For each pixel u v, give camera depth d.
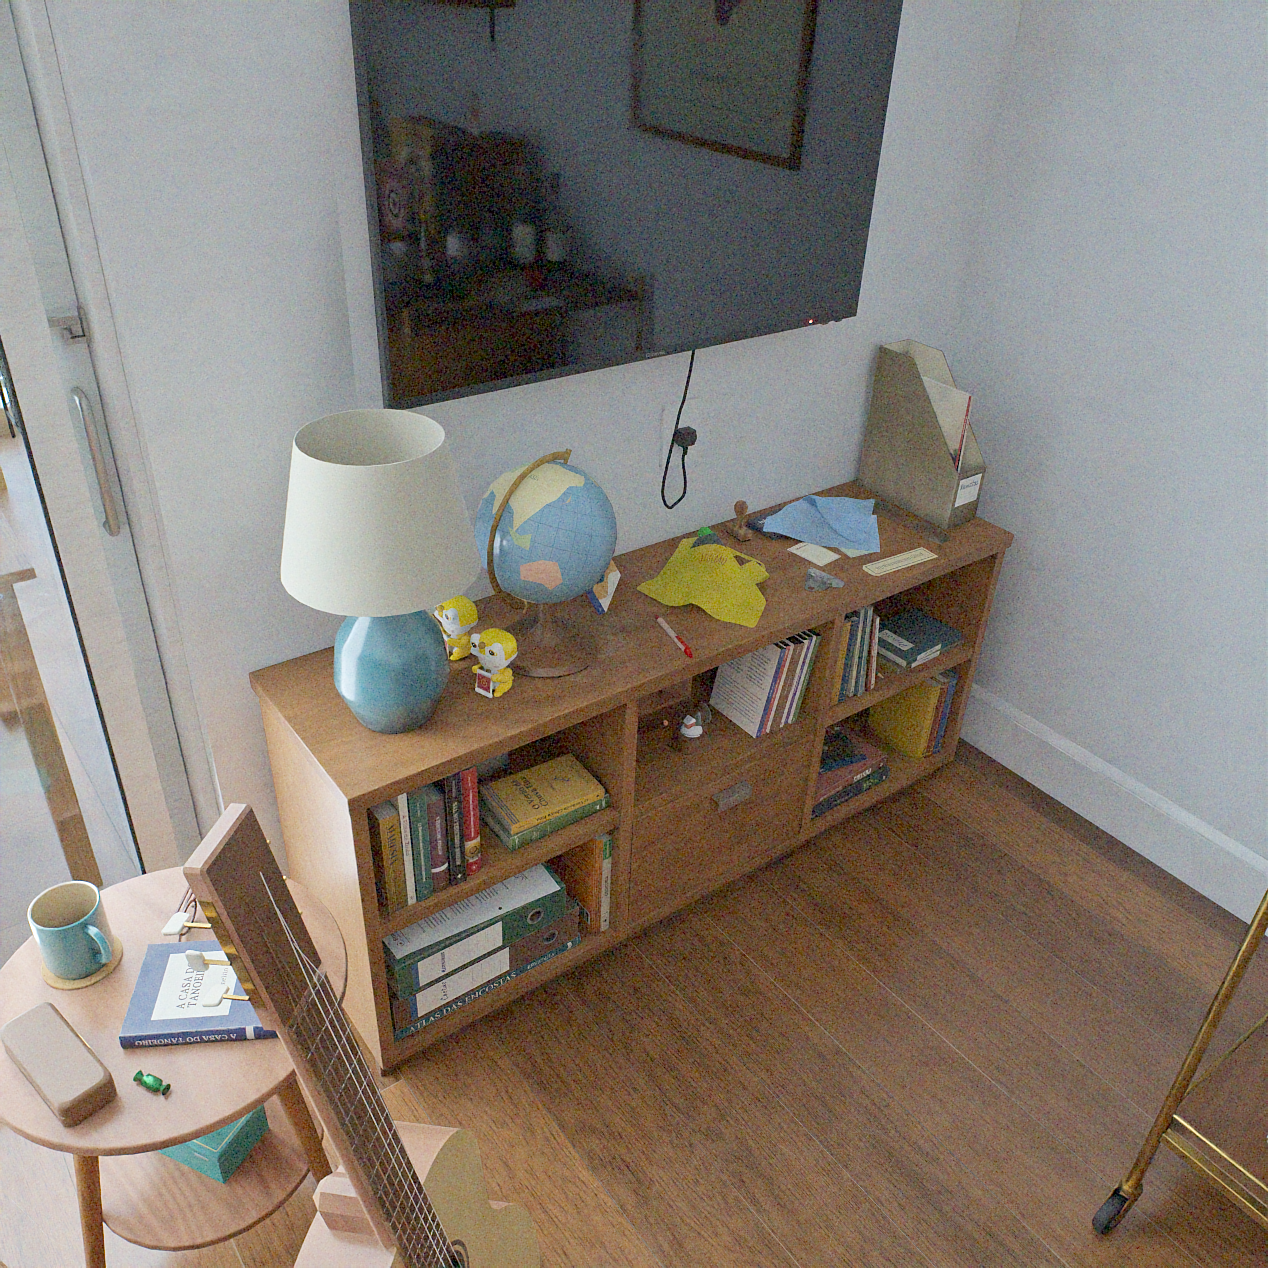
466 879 1.753
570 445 1.918
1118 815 2.451
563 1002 2.034
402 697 1.553
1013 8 2.084
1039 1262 1.670
